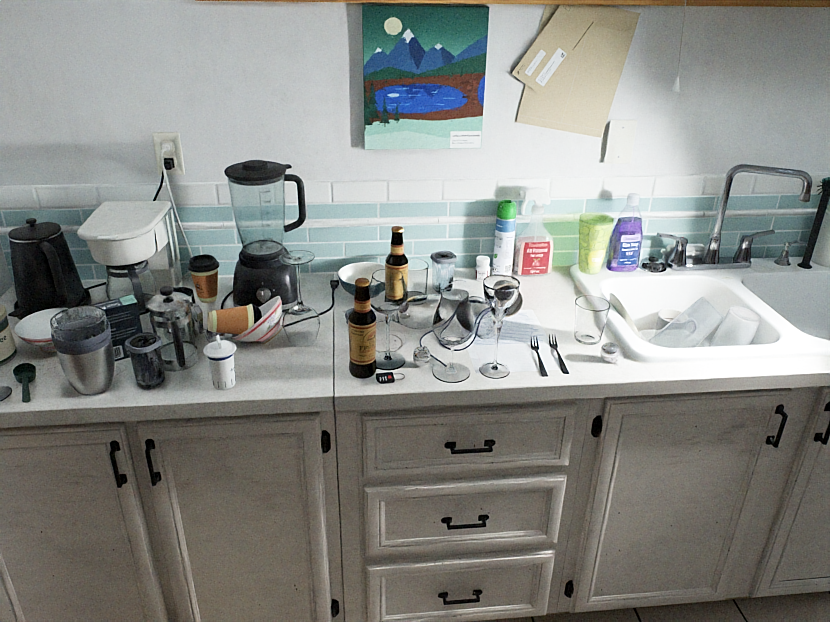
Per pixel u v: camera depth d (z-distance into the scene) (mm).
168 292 1491
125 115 1772
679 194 2033
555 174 1973
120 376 1527
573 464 1697
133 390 1480
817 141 2015
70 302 1760
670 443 1684
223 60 1737
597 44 1814
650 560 1872
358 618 1869
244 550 1693
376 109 1813
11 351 1574
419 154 1903
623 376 1561
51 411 1416
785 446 1748
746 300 1871
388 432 1575
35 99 1731
